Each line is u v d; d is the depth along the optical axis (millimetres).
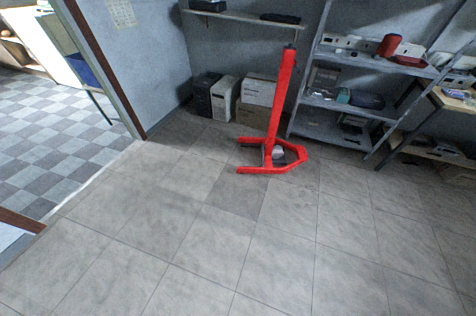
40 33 1839
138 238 1166
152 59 1620
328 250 1193
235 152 1768
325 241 1231
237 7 1593
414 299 1038
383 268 1139
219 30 1780
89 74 1462
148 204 1333
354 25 1429
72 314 901
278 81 1115
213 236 1206
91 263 1056
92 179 1446
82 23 1056
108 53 1250
